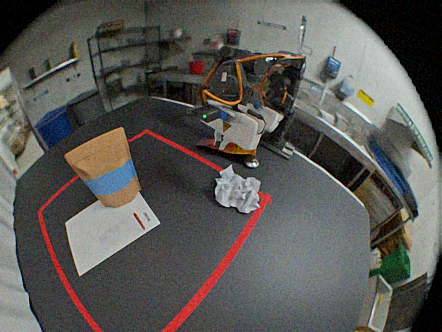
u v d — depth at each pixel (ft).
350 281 0.964
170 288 1.041
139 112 2.781
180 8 2.742
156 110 2.812
